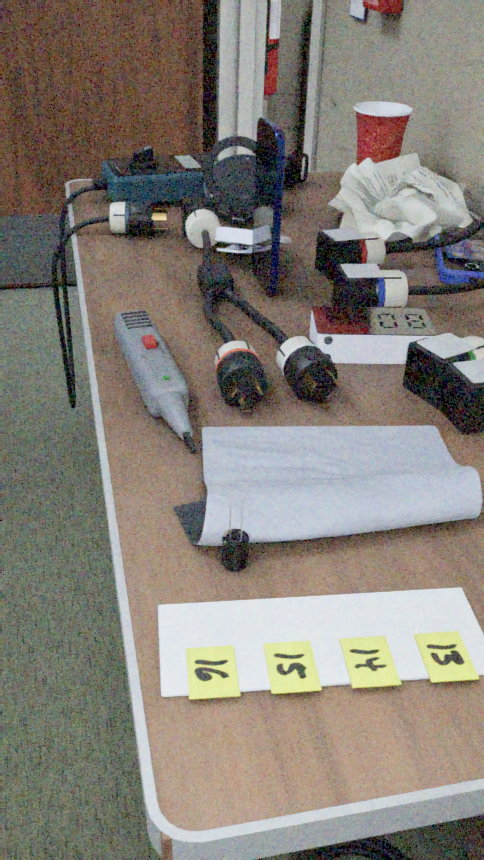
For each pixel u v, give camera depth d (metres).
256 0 2.501
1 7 2.366
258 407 0.668
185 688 0.426
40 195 2.669
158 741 0.402
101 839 1.189
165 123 2.620
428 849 1.188
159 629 0.460
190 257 0.940
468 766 0.394
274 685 0.427
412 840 1.199
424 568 0.511
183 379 0.645
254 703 0.422
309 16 3.244
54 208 2.699
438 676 0.434
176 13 2.457
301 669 0.436
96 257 0.934
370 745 0.403
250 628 0.462
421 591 0.490
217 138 2.717
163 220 1.045
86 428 2.104
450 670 0.438
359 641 0.454
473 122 1.092
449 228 1.021
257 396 0.664
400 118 1.104
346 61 1.530
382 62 1.367
